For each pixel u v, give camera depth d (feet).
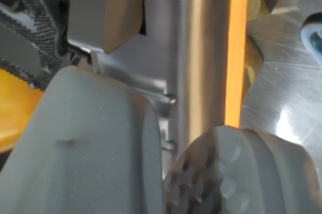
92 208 0.270
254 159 0.333
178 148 0.655
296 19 0.835
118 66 0.622
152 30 0.584
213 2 0.583
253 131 0.365
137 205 0.280
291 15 0.833
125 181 0.285
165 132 0.645
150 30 0.585
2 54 1.181
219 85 0.651
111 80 0.327
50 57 1.053
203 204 0.362
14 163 0.361
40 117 0.342
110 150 0.292
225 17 0.614
